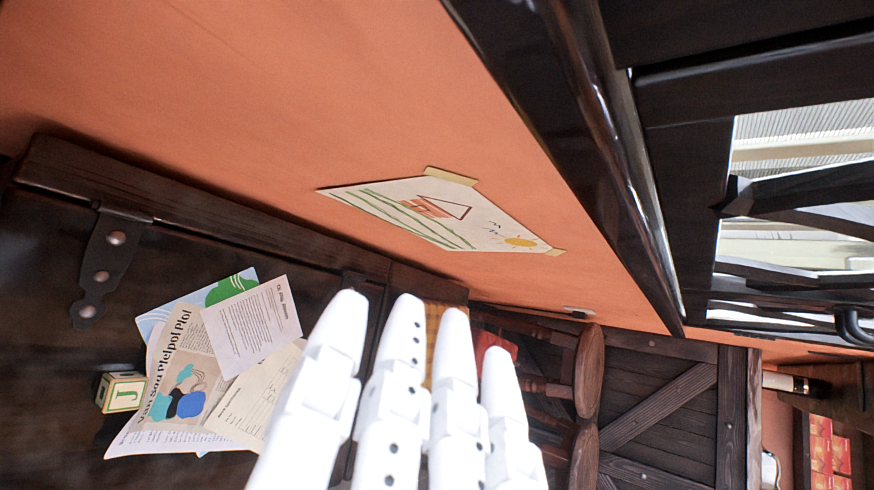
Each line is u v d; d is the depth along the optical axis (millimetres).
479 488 86
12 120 400
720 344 1479
